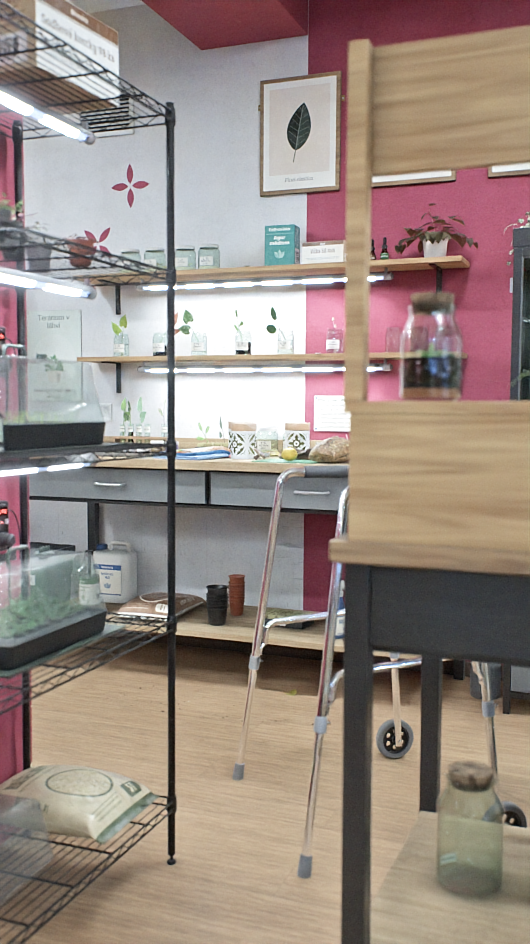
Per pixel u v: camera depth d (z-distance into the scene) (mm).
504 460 1394
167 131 2171
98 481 3745
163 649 4294
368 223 1466
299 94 3968
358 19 3875
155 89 4224
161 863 2307
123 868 2283
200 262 4041
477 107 1409
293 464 3415
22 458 1675
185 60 4162
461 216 3780
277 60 4011
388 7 3829
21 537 2394
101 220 4368
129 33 4251
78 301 4442
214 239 4171
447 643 1470
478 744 3123
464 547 1424
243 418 4180
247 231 4112
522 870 1832
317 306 4021
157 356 4118
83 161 4380
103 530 4479
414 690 3703
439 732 2116
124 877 2240
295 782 2799
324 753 3031
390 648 1525
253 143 4075
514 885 1775
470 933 1614
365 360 1477
